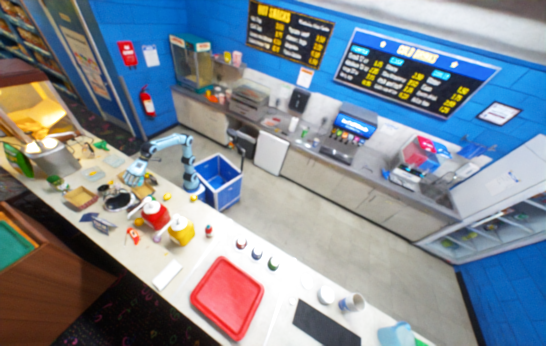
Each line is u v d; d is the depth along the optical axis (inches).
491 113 77.32
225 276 46.04
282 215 108.61
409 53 77.25
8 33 132.24
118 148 121.65
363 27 80.44
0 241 42.88
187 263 47.73
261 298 43.64
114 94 110.17
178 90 125.73
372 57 83.77
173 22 110.68
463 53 71.35
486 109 77.09
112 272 73.45
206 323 40.08
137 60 102.15
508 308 76.19
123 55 93.77
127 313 65.78
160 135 139.31
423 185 102.93
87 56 100.61
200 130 142.59
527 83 68.36
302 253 94.26
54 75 136.89
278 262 49.71
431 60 75.41
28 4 97.45
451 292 94.64
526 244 79.06
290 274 50.63
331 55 92.22
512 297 76.61
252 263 50.81
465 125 83.93
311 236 102.30
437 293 92.84
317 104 110.17
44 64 137.58
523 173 72.61
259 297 43.71
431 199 104.82
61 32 98.66
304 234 102.35
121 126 134.83
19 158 50.81
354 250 101.21
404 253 106.01
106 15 82.32
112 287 70.13
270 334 40.82
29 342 49.77
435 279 98.11
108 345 59.54
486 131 81.76
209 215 58.72
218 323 38.95
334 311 46.35
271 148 116.20
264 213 107.19
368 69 87.12
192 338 64.40
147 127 127.00
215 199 84.74
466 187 93.90
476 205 84.51
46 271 45.37
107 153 68.92
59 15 90.60
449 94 78.98
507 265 83.01
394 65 81.82
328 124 114.43
